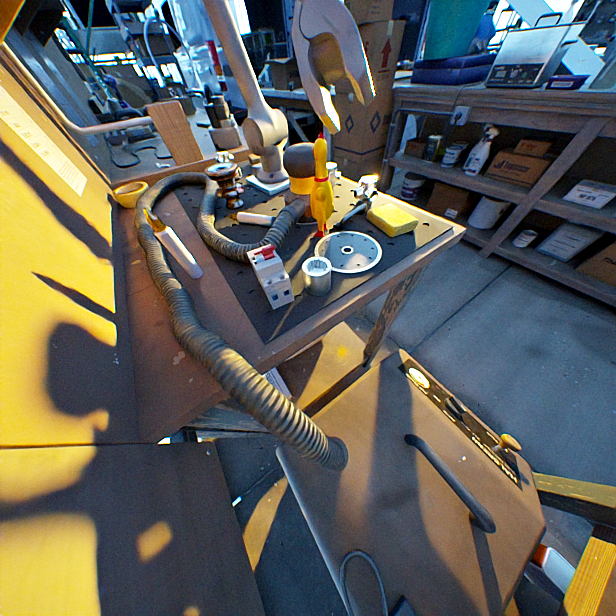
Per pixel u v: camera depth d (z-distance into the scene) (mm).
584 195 1064
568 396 929
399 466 373
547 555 447
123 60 3569
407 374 500
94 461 149
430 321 1230
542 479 488
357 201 465
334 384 881
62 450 135
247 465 852
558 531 682
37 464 120
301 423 182
